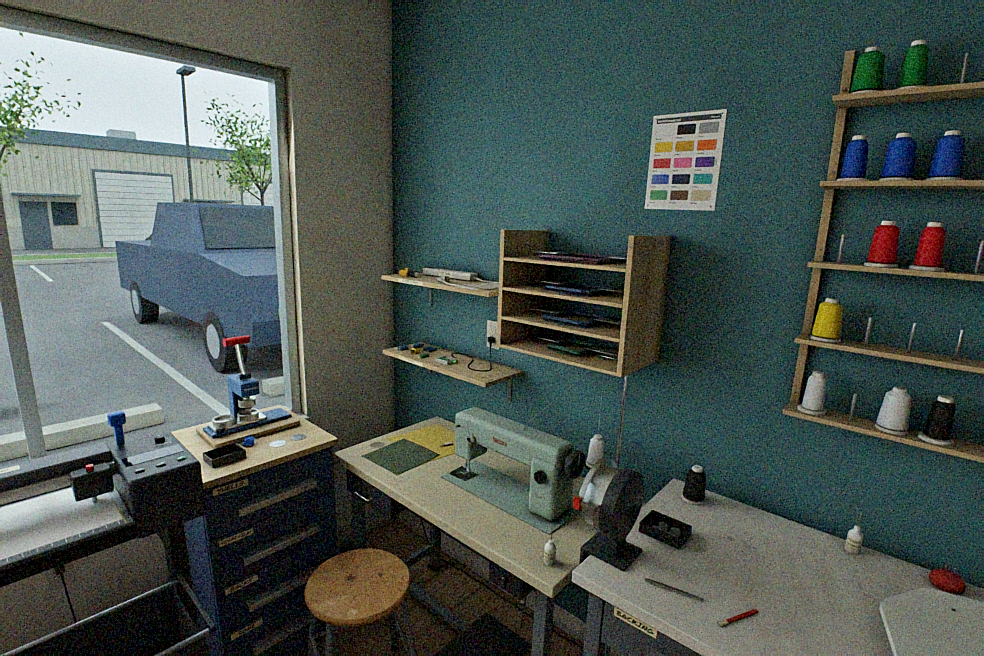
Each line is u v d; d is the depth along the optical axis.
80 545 1.110
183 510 1.228
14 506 1.151
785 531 1.287
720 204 1.393
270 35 1.840
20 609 1.547
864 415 1.228
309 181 2.061
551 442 1.505
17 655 1.073
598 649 1.149
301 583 1.773
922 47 0.992
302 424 1.922
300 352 2.195
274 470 1.658
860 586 1.082
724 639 0.936
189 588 1.297
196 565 1.675
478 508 1.571
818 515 1.330
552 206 1.777
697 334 1.490
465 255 2.108
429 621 2.051
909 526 1.191
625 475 1.128
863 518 1.257
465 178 2.045
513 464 1.868
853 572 1.128
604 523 1.099
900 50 1.077
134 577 1.799
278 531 1.706
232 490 1.559
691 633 0.950
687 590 1.067
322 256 2.165
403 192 2.326
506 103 1.849
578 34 1.610
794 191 1.264
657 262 1.452
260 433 1.794
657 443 1.630
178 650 1.120
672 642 0.993
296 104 1.962
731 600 1.038
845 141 1.175
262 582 1.691
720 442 1.488
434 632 1.995
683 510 1.378
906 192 1.110
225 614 1.606
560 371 1.857
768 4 1.238
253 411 1.874
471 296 2.119
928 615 0.930
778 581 1.098
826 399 1.281
